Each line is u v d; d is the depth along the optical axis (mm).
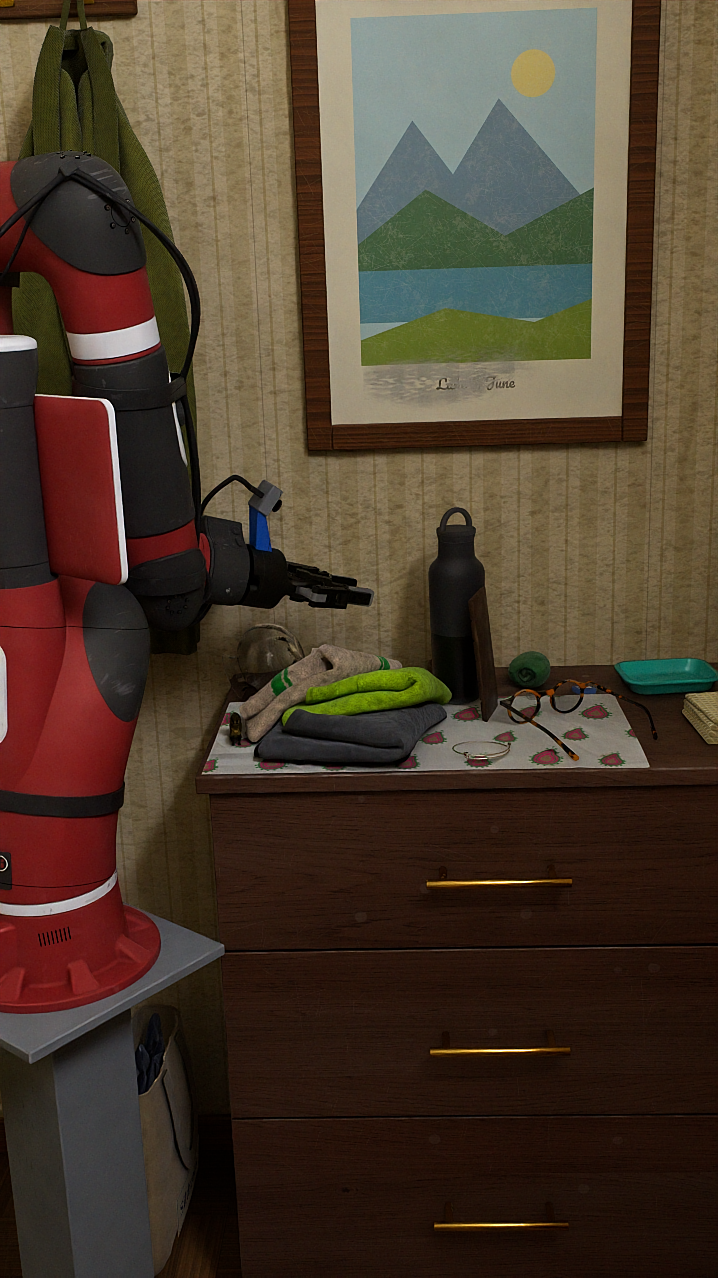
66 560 1205
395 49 1682
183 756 1973
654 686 1767
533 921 1601
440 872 1570
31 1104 1347
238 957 1626
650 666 1848
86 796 1245
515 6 1665
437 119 1704
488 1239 1730
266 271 1774
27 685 1218
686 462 1829
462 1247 1735
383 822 1570
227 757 1603
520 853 1576
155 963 1327
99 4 1672
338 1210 1725
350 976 1629
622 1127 1678
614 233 1737
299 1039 1655
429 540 1870
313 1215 1728
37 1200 1386
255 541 1606
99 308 1261
